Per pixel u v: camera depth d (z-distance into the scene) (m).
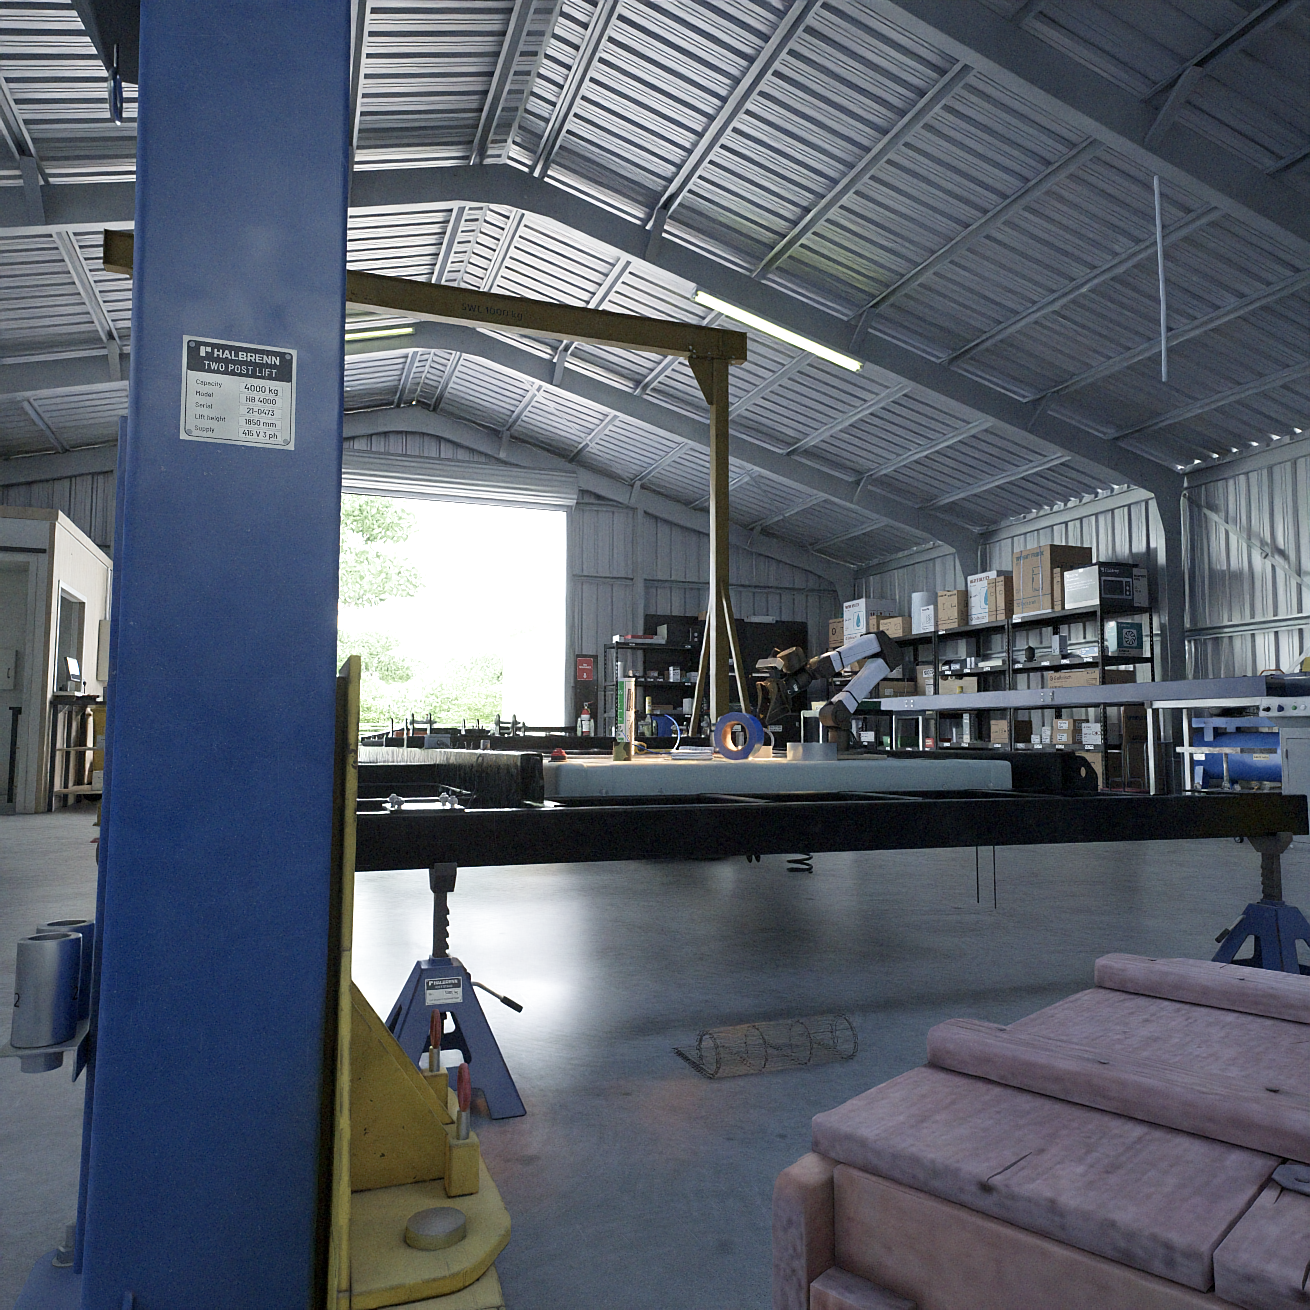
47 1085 1.850
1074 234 6.602
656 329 6.785
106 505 11.386
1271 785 8.282
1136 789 8.622
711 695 6.756
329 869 1.016
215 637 0.992
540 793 2.098
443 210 7.887
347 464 11.761
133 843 0.955
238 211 1.029
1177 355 7.614
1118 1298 0.396
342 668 1.178
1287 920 2.417
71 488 11.301
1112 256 6.707
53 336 8.434
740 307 7.777
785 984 2.577
